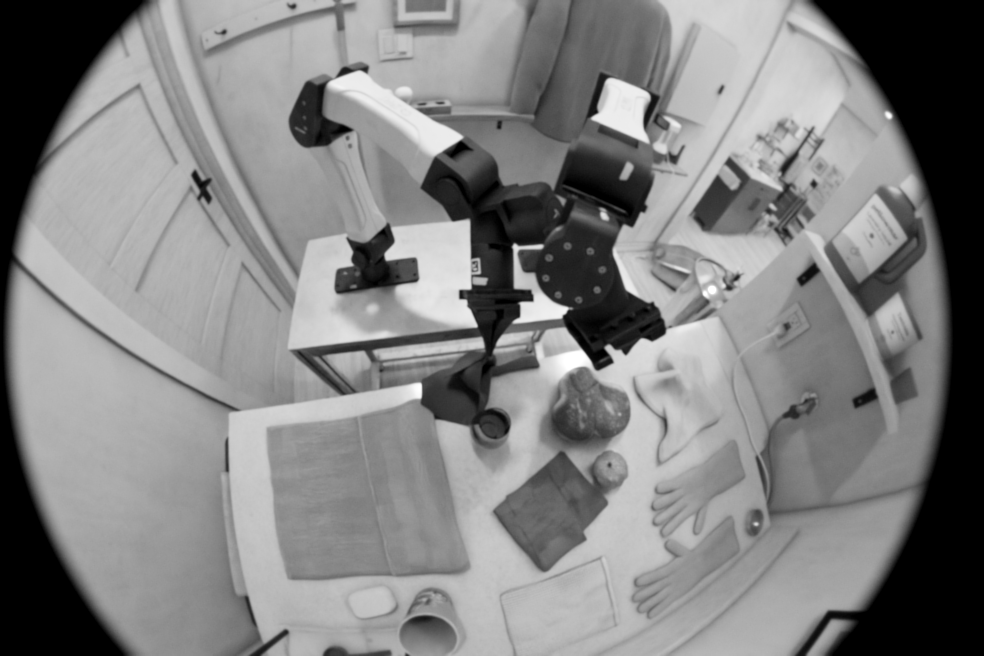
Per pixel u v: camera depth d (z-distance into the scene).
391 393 0.522
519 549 0.411
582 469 0.483
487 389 0.526
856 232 0.200
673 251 1.865
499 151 1.149
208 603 0.313
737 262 2.272
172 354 0.487
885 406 0.156
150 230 0.444
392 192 1.217
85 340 0.218
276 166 0.896
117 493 0.221
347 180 0.388
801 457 0.412
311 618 0.306
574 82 0.782
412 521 0.408
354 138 0.356
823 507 0.309
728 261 2.246
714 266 0.921
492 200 0.308
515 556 0.405
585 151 0.197
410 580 0.372
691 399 0.548
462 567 0.359
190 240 0.648
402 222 1.395
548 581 0.381
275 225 1.146
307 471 0.429
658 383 0.539
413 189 1.234
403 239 0.701
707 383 0.575
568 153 0.210
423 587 0.368
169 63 0.273
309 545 0.367
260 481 0.412
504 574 0.389
